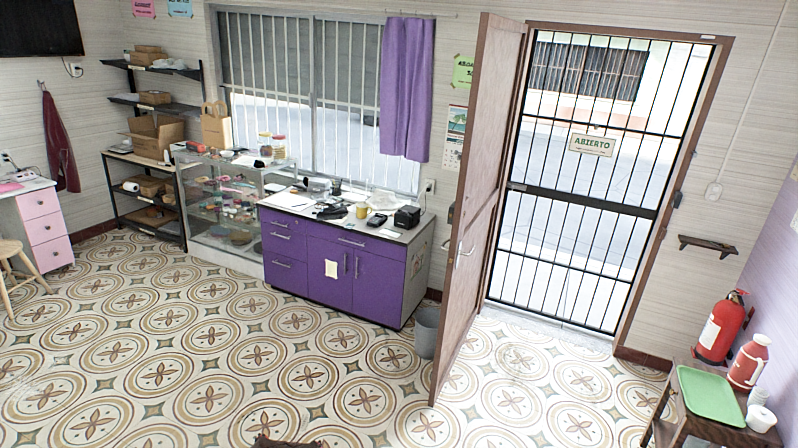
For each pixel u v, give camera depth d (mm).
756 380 1899
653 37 2272
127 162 3710
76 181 3576
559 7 2399
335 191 3381
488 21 1623
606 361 2962
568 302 3603
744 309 2258
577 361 2939
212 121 3456
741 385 1920
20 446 2047
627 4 2269
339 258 2972
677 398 1970
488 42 1773
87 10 3475
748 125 2244
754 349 1865
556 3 2398
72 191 3573
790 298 1945
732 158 2324
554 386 2707
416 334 2807
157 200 3752
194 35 3489
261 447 815
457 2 2603
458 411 2467
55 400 2303
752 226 2399
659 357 2880
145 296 3205
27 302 3026
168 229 3908
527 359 2917
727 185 2378
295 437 2225
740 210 2395
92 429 2165
